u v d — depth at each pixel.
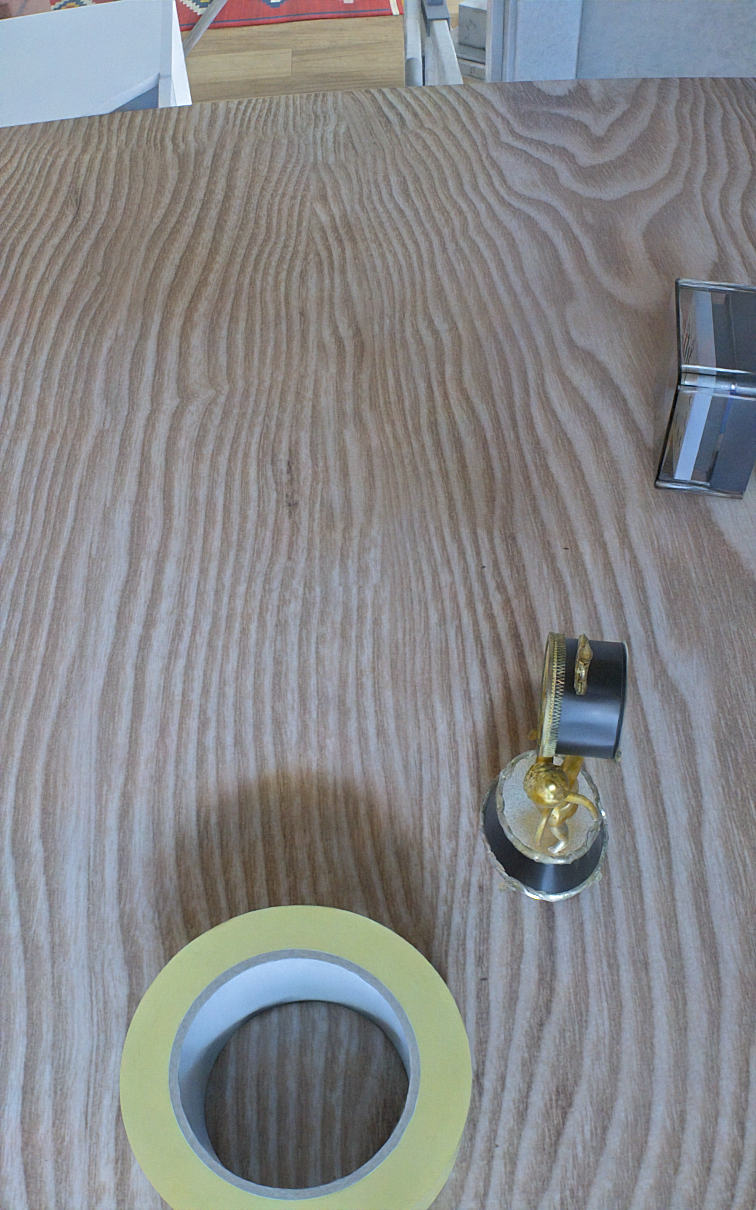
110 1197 0.357
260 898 0.426
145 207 0.751
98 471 0.583
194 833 0.445
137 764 0.468
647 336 0.627
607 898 0.416
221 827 0.446
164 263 0.704
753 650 0.484
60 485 0.578
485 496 0.553
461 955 0.406
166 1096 0.332
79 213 0.753
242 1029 0.393
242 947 0.362
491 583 0.518
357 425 0.592
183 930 0.419
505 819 0.407
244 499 0.562
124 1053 0.342
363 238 0.707
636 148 0.766
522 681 0.482
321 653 0.498
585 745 0.337
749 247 0.681
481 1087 0.374
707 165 0.748
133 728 0.479
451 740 0.465
